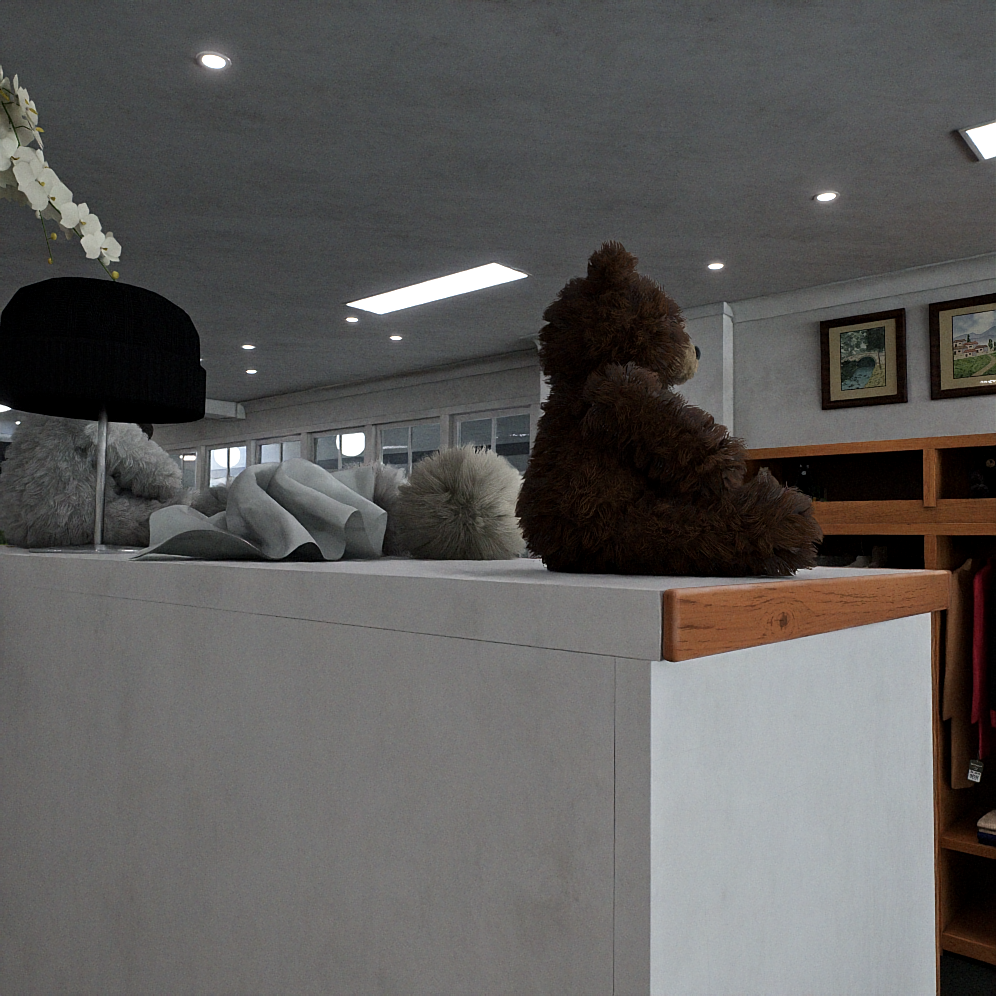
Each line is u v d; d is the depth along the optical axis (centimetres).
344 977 47.0
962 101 267.7
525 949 38.7
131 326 92.1
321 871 48.8
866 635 54.5
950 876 354.3
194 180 333.9
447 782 42.4
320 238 396.8
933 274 427.2
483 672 41.2
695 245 400.2
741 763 40.9
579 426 51.3
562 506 50.0
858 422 451.7
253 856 53.4
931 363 426.1
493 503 81.8
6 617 83.3
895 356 439.1
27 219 377.3
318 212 365.2
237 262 432.9
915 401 433.3
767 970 42.4
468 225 378.2
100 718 68.5
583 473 50.6
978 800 386.4
